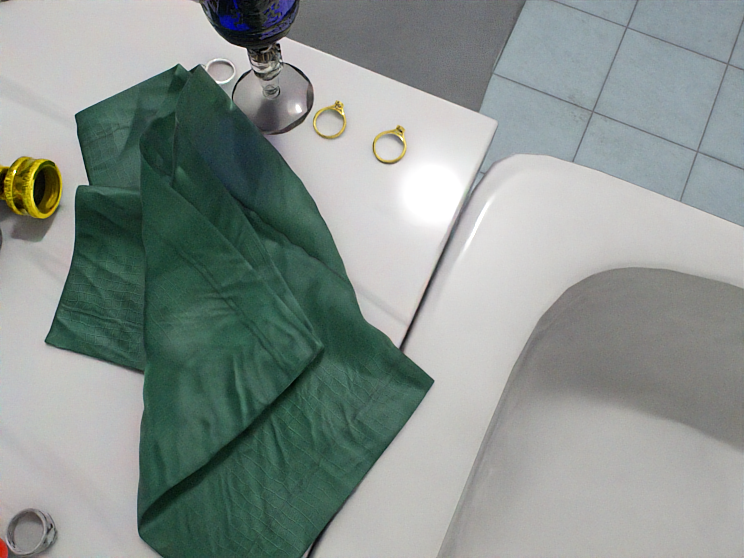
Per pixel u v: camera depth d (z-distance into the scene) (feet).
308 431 1.331
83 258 1.437
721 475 1.746
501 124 4.615
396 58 4.740
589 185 1.487
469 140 1.519
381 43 4.777
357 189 1.489
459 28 4.799
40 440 1.346
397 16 4.838
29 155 1.519
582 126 4.605
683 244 1.447
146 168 1.327
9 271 1.444
